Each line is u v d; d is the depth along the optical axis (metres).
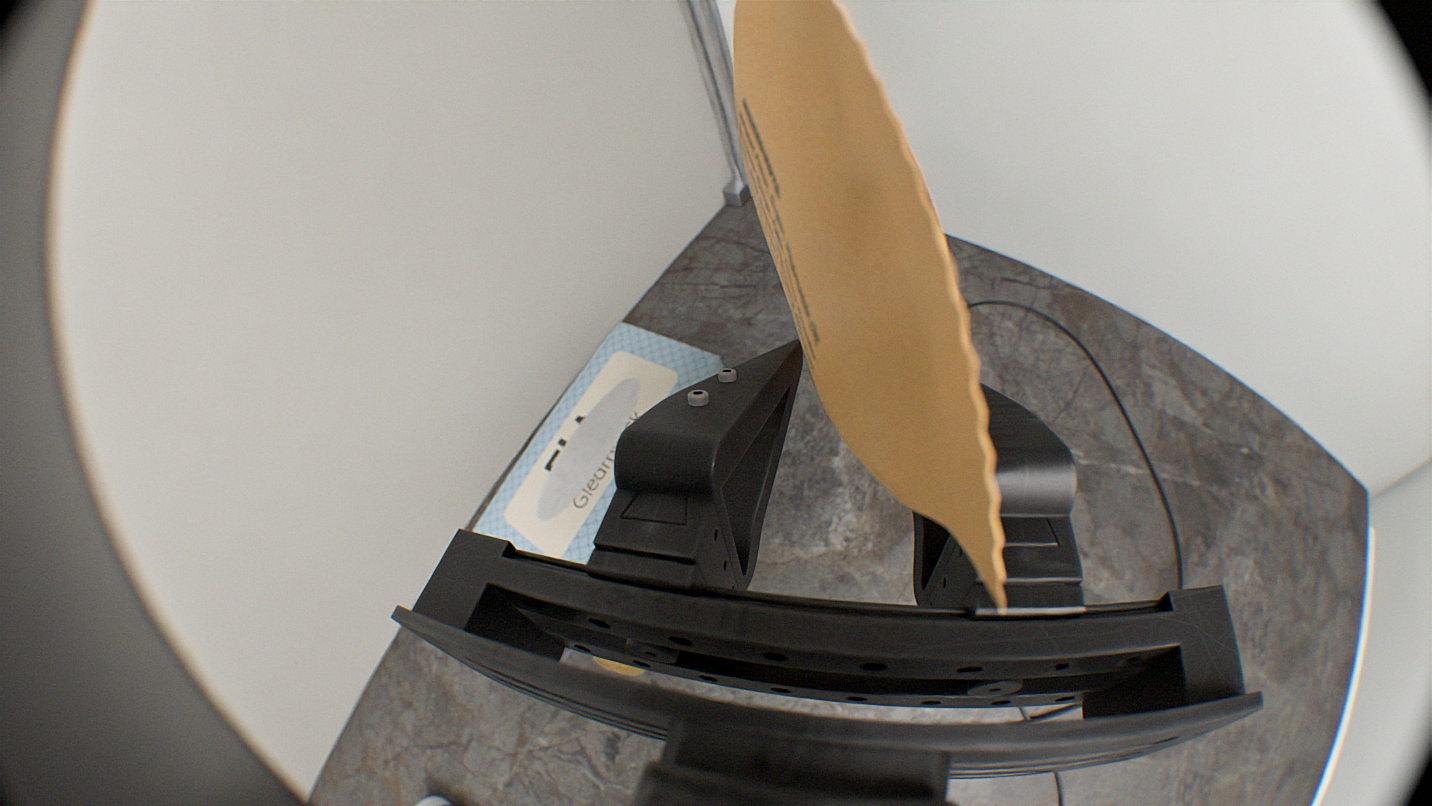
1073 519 0.301
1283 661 0.138
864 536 0.354
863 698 0.075
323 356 0.271
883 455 0.055
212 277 0.173
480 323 0.383
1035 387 0.361
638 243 0.501
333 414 0.295
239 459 0.232
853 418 0.060
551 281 0.429
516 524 0.345
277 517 0.273
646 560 0.073
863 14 0.511
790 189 0.050
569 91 0.332
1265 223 0.261
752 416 0.095
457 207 0.312
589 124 0.368
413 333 0.331
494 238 0.354
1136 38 0.252
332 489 0.314
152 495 0.167
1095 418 0.328
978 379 0.383
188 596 0.202
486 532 0.350
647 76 0.385
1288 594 0.163
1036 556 0.056
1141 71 0.285
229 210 0.165
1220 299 0.419
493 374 0.421
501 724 0.353
